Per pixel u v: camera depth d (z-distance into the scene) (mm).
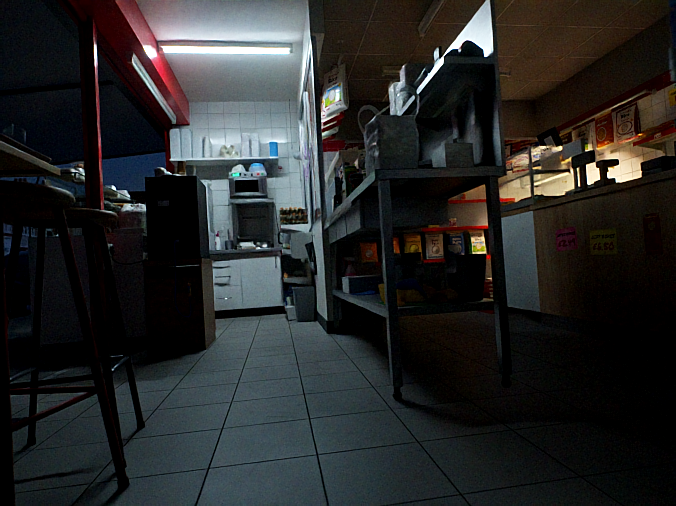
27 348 3615
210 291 3383
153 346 2985
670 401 1470
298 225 4488
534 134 6188
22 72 3939
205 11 3618
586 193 2618
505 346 1735
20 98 4407
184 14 3641
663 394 1544
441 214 2158
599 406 1464
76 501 1044
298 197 5646
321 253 3585
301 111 5115
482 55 1789
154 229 3079
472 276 1804
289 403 1704
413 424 1405
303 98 4727
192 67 4580
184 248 3105
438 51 1769
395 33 4144
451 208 5929
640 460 1075
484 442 1235
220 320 4857
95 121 3072
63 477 1177
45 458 1312
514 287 3531
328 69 4815
